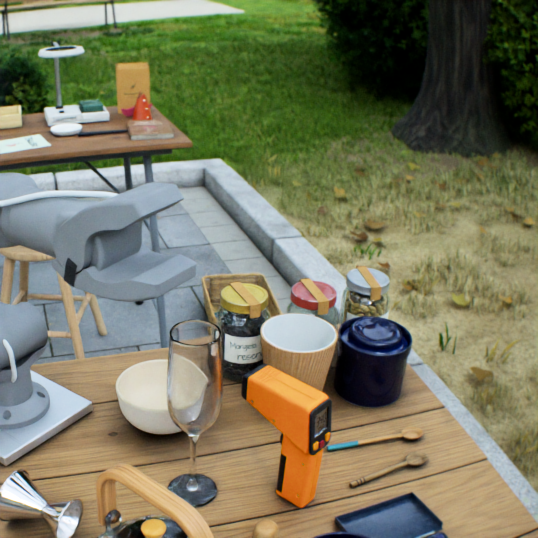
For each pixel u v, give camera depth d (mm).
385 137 4092
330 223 3110
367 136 4247
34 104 4497
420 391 975
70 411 955
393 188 3337
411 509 764
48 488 845
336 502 795
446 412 926
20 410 930
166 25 9404
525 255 2647
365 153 3934
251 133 4515
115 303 2854
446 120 3822
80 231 666
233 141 4436
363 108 4815
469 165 3606
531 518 722
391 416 930
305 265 2819
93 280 680
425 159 3773
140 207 622
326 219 3176
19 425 924
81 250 675
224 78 6076
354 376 941
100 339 2618
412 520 744
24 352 916
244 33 8213
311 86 5521
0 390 919
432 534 729
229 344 997
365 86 5376
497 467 1688
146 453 897
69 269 696
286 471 787
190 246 3311
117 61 7321
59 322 2740
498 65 3728
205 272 3065
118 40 8321
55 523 737
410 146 3942
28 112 4450
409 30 4633
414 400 957
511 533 707
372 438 880
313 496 796
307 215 3275
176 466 872
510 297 2327
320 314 971
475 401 1970
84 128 2229
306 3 11196
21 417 926
